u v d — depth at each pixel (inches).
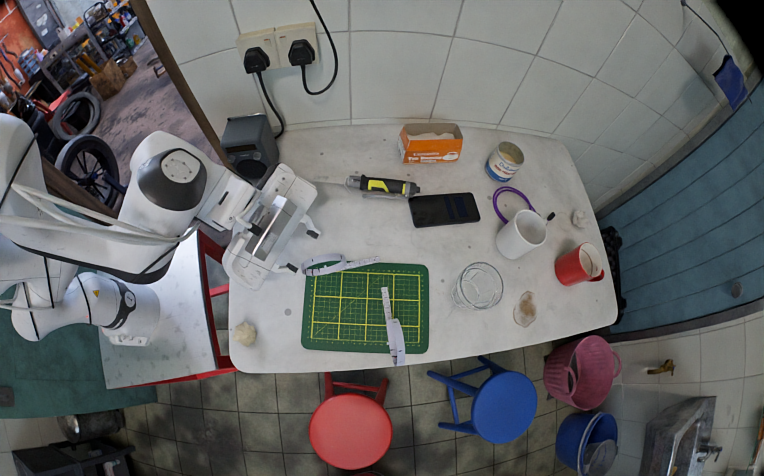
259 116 19.26
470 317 20.84
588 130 23.75
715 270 15.97
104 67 61.91
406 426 44.65
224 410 44.64
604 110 19.83
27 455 14.45
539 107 21.98
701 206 17.68
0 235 6.17
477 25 14.16
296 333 20.41
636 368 33.10
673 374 23.55
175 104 65.89
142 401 39.05
